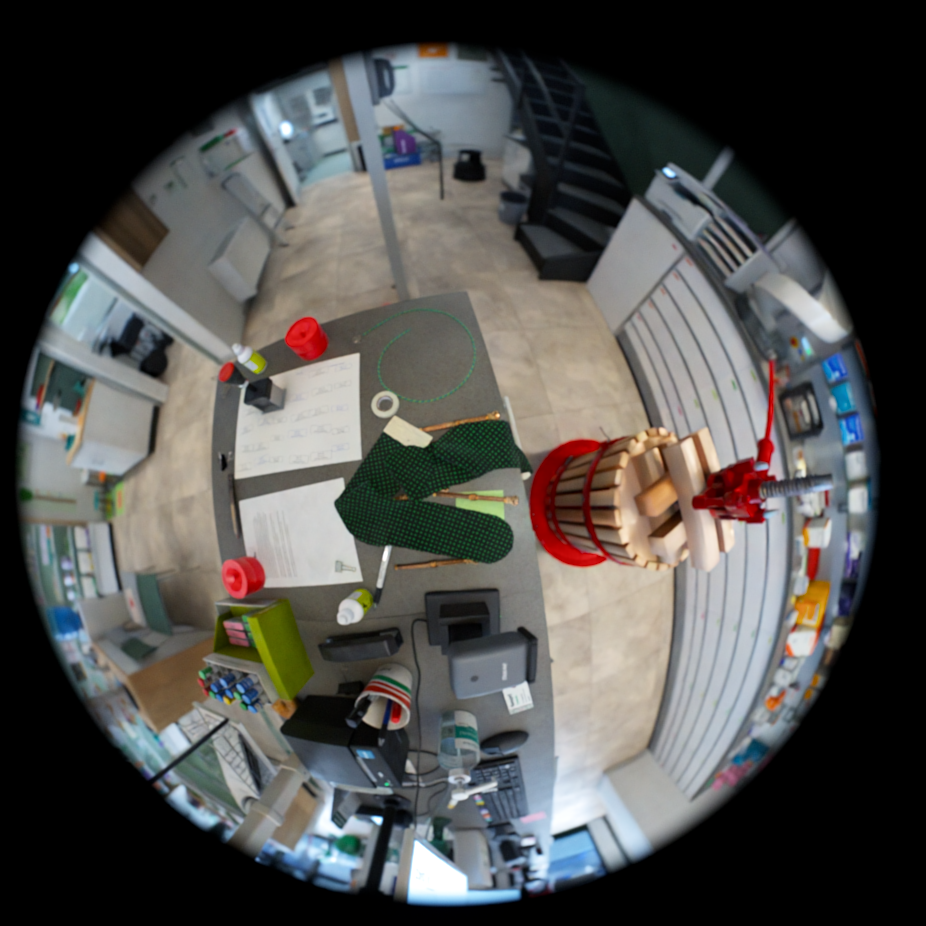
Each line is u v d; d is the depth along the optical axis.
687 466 0.379
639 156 0.512
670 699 0.996
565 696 1.169
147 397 1.261
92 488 1.139
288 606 0.386
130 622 0.775
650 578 1.260
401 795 0.315
